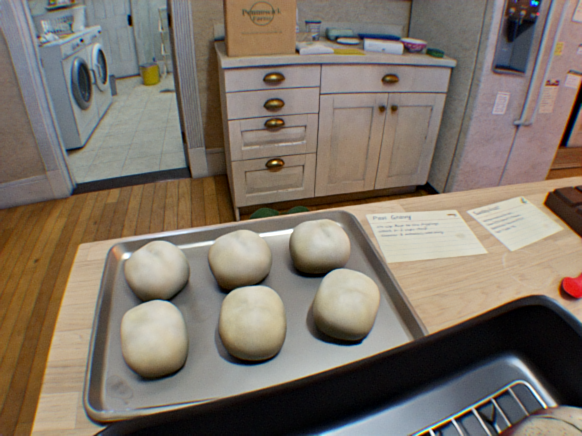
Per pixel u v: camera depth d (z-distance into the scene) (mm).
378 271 401
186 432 211
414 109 1795
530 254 436
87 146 2863
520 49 1537
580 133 3104
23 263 1651
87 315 347
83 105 2759
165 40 4737
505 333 292
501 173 1971
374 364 237
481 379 289
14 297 1453
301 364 312
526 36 1471
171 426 203
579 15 1400
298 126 1702
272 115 1627
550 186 595
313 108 1655
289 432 251
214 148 2306
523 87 1619
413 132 1878
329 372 228
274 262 421
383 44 1605
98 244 443
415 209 518
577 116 2948
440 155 2003
